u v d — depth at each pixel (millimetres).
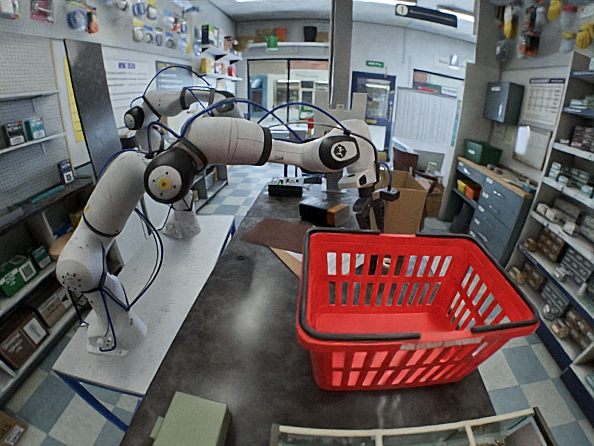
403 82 4941
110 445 781
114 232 509
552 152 1323
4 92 910
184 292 888
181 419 322
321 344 306
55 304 1271
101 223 470
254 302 667
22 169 1142
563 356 1052
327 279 597
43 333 1115
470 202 2417
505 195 1803
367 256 570
